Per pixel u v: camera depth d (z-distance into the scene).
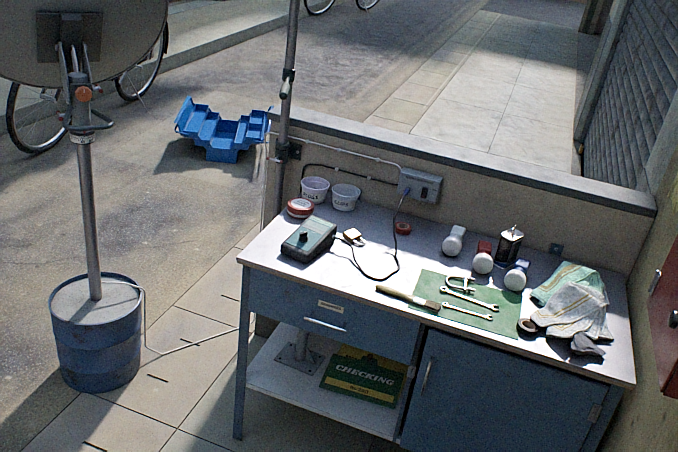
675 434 1.220
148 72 5.320
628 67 3.917
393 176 2.088
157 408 2.220
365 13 9.145
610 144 3.764
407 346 1.696
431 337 1.664
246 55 6.369
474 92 6.255
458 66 7.096
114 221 3.272
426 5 10.441
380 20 8.834
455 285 1.772
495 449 1.756
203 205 3.542
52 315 2.106
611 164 3.524
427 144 2.067
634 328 1.731
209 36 6.307
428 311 1.647
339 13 8.896
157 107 4.781
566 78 7.254
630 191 1.937
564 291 1.696
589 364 1.544
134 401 2.234
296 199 2.034
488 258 1.817
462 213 2.060
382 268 1.804
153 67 5.369
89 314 2.130
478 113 5.674
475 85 6.487
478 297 1.734
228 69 5.871
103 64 2.010
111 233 3.169
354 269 1.781
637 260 1.918
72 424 2.113
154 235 3.204
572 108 6.204
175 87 5.236
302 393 2.000
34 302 2.632
